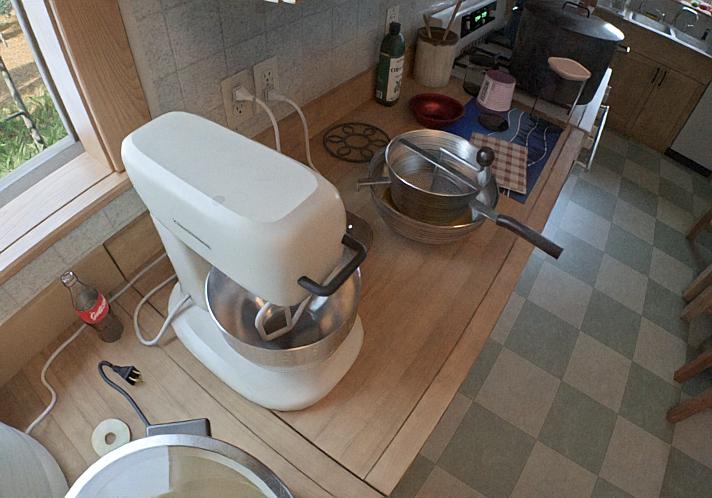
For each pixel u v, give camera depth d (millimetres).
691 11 2125
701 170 2538
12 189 616
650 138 2654
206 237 400
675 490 1175
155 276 731
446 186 806
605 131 2844
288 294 397
